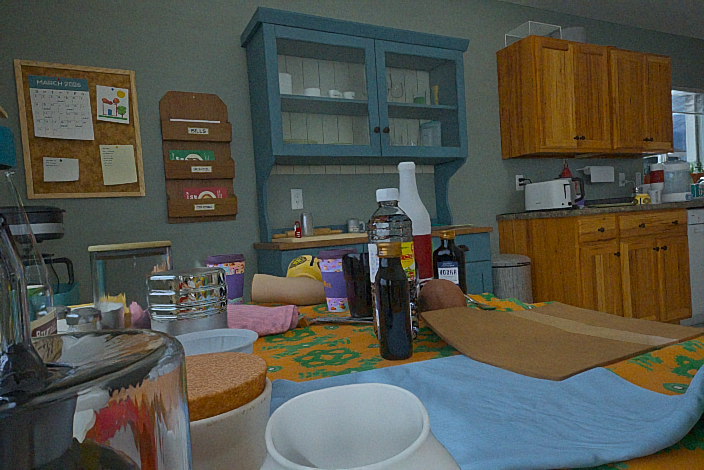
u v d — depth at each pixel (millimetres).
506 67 3208
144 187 2225
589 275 2774
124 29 2210
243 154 2459
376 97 2453
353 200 2757
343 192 2727
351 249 862
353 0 2768
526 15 3418
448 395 424
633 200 3425
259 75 2283
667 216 3116
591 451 298
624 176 3918
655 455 308
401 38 2515
